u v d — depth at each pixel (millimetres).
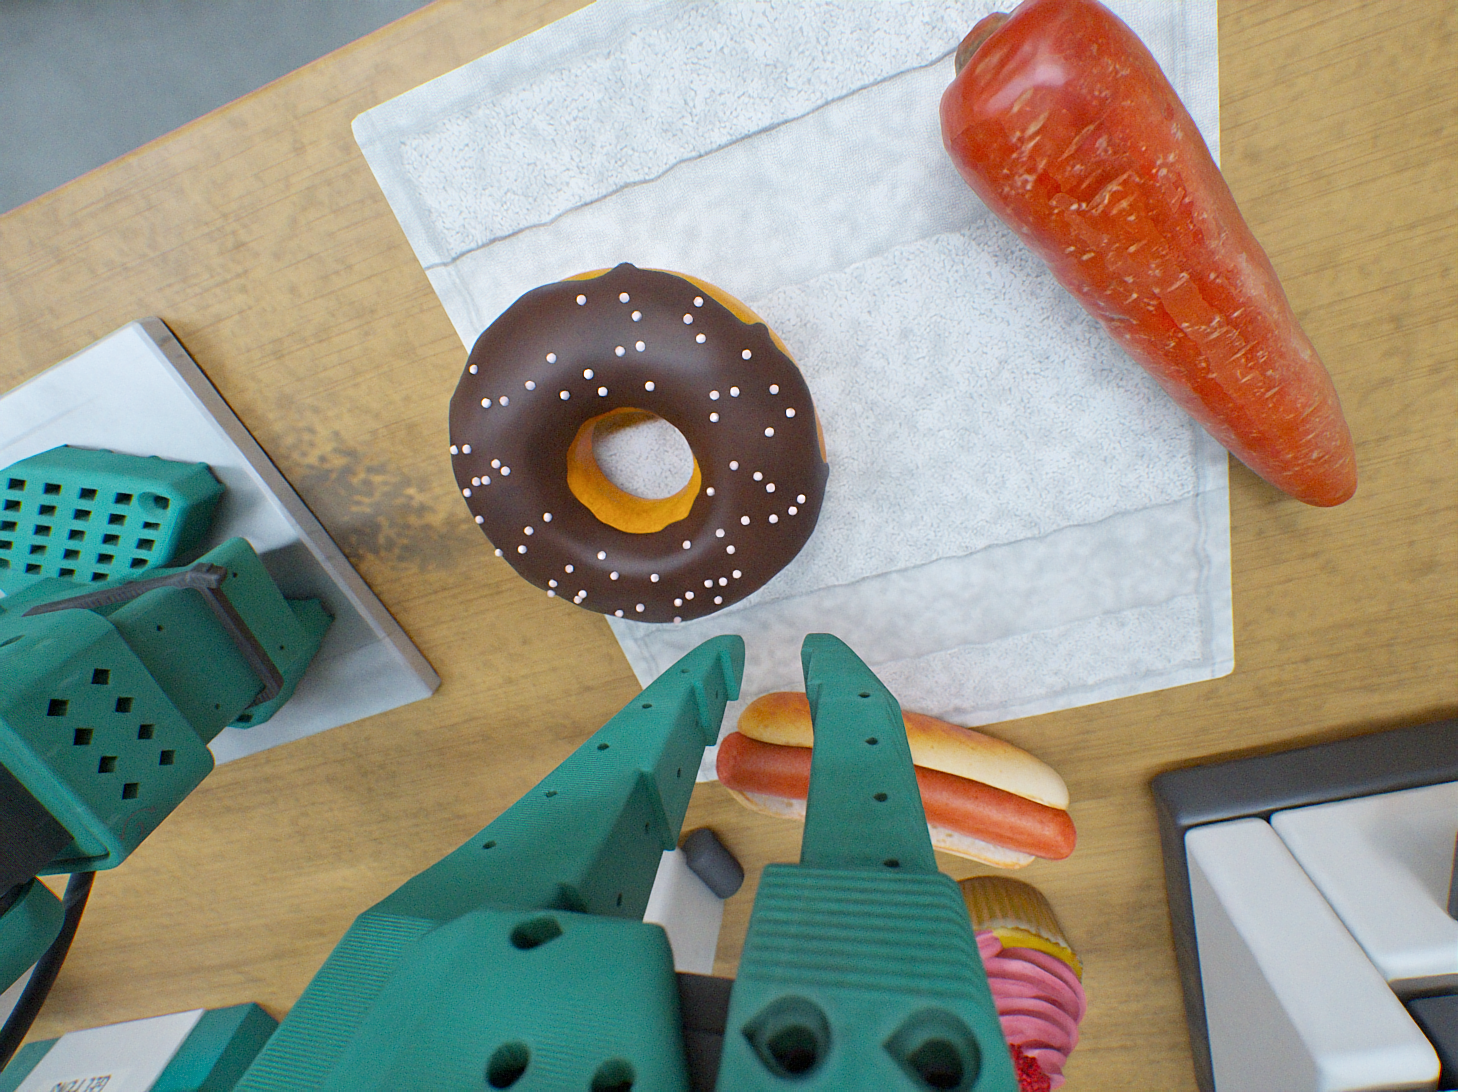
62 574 223
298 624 207
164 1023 405
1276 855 216
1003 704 252
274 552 232
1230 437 176
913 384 199
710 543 181
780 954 54
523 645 257
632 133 174
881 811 80
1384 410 194
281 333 207
